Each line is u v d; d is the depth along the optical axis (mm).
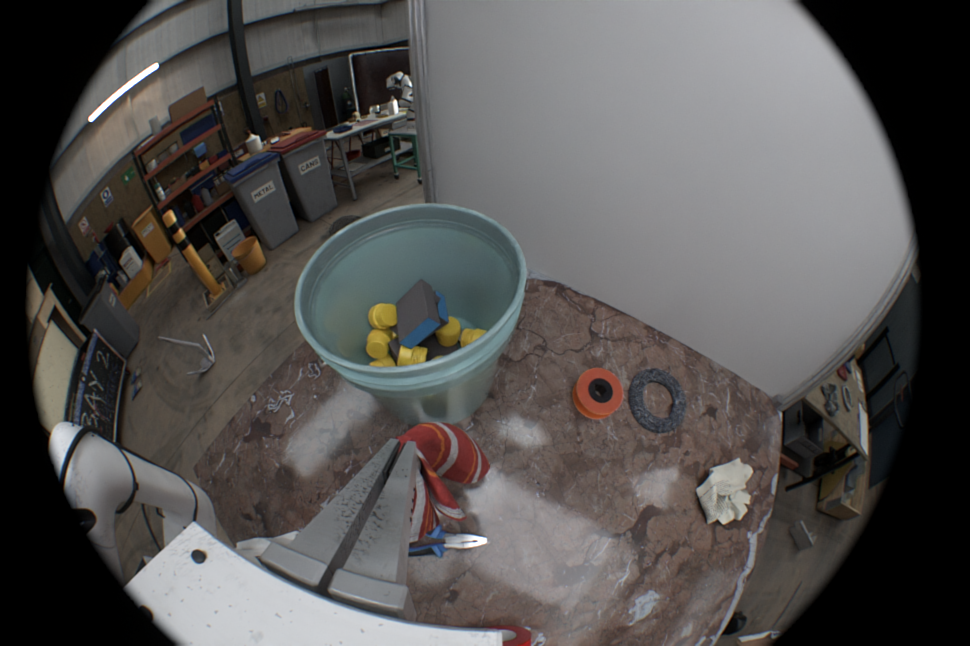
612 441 445
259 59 2567
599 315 641
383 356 501
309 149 2054
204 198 1774
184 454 959
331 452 434
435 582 293
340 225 2434
